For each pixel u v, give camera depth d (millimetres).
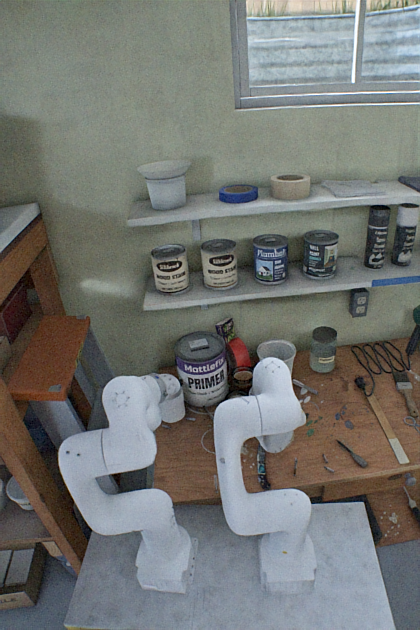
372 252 1216
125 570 907
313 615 796
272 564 831
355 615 788
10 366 1020
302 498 751
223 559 919
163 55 979
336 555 903
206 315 1427
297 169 1179
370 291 1440
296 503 742
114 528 747
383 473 1052
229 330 1400
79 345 1081
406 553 1623
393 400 1271
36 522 1085
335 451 1121
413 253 1340
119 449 645
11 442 838
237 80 1101
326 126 1116
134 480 1380
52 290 1209
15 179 1107
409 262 1243
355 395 1308
